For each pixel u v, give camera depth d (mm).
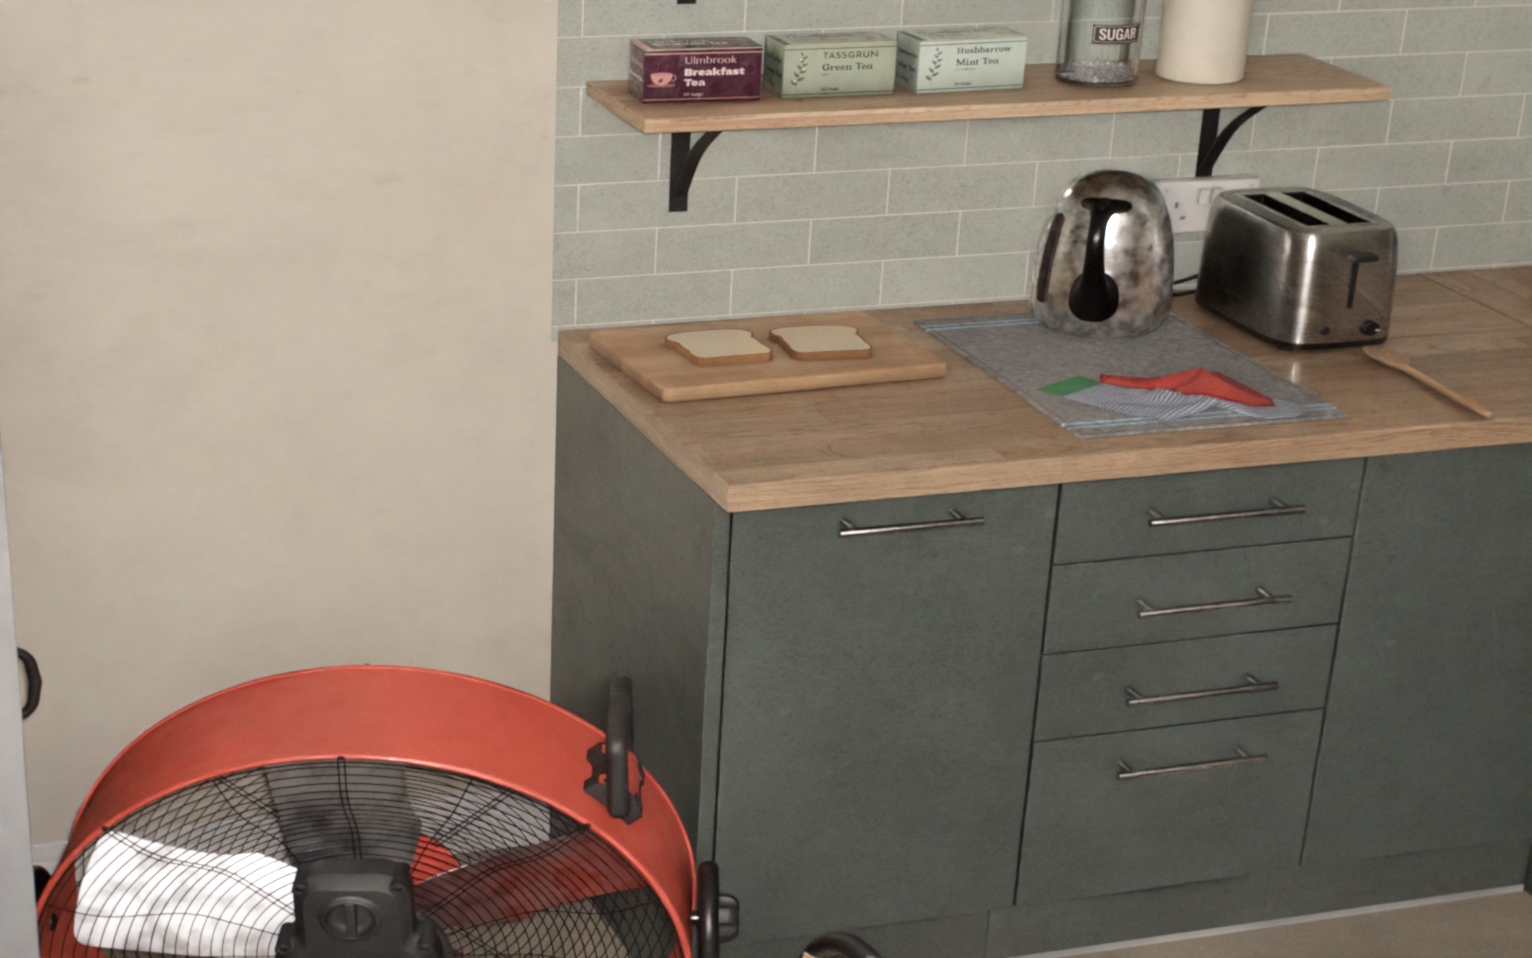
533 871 3090
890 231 3880
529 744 3014
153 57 3456
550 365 3809
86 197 3507
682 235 3784
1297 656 3685
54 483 3662
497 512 3883
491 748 2970
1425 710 3796
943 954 3807
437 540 3874
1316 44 3960
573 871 3100
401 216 3648
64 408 3620
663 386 3521
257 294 3634
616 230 3751
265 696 3061
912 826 3611
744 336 3685
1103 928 3876
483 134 3633
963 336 3809
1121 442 3441
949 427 3471
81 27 3412
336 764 3032
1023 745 3609
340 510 3807
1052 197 3936
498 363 3784
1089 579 3525
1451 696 3800
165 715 3862
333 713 2992
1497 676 3810
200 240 3578
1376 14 3969
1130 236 3743
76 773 3859
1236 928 3951
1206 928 3936
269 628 3853
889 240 3886
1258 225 3806
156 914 3018
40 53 3411
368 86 3557
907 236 3892
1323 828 3833
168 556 3758
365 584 3869
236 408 3695
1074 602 3534
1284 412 3540
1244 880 3918
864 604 3436
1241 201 3877
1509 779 3901
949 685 3530
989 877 3688
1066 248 3766
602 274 3773
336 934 2962
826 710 3488
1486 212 4178
